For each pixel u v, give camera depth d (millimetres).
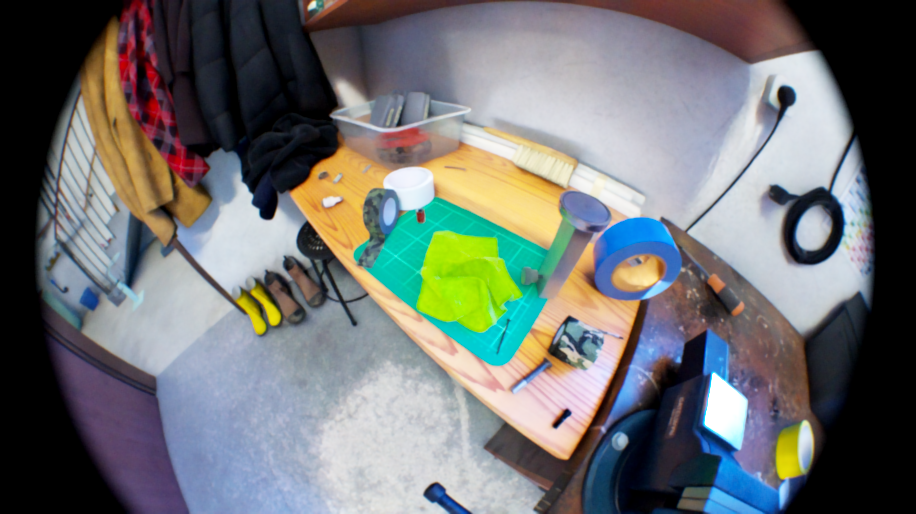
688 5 94
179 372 683
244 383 762
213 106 373
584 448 172
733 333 218
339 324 1037
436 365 929
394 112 662
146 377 513
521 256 368
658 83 286
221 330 925
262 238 943
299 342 953
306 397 782
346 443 677
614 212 468
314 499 489
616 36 281
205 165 485
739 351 194
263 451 574
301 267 1224
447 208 449
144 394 426
